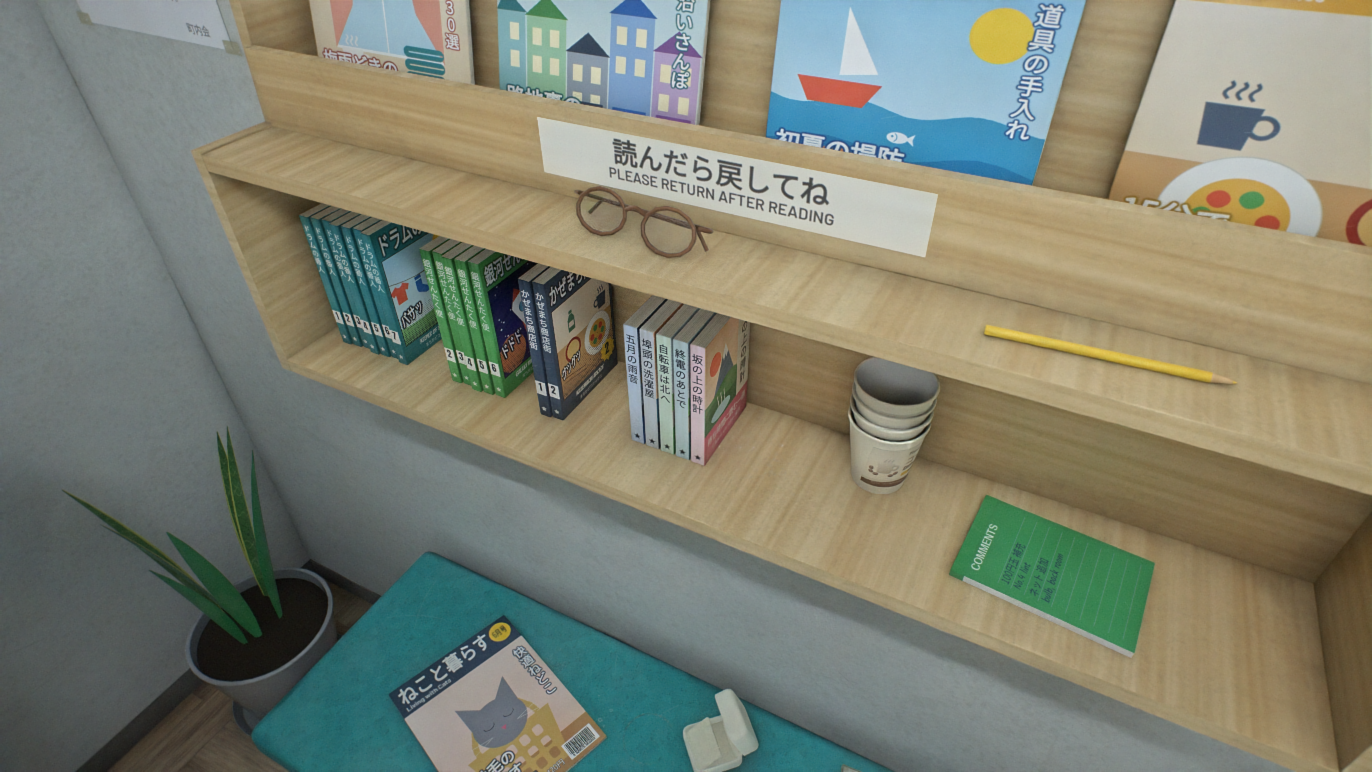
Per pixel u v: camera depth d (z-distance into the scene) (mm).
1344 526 630
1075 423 692
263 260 873
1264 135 485
